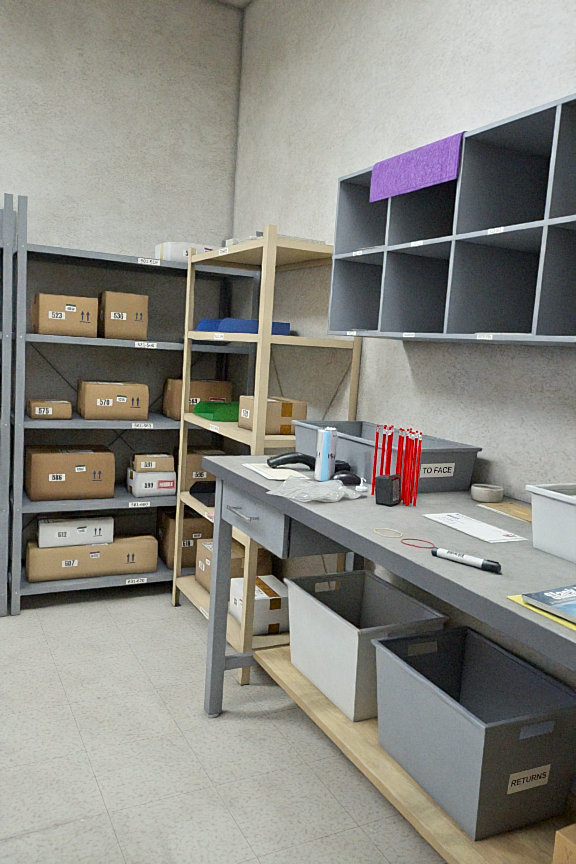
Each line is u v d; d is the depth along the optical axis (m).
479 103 2.107
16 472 3.062
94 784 2.011
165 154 3.612
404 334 1.928
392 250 1.994
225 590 2.353
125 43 3.452
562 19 1.835
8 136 3.274
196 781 2.053
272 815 1.928
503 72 2.020
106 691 2.531
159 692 2.548
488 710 1.913
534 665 1.908
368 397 2.633
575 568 1.333
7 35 3.218
